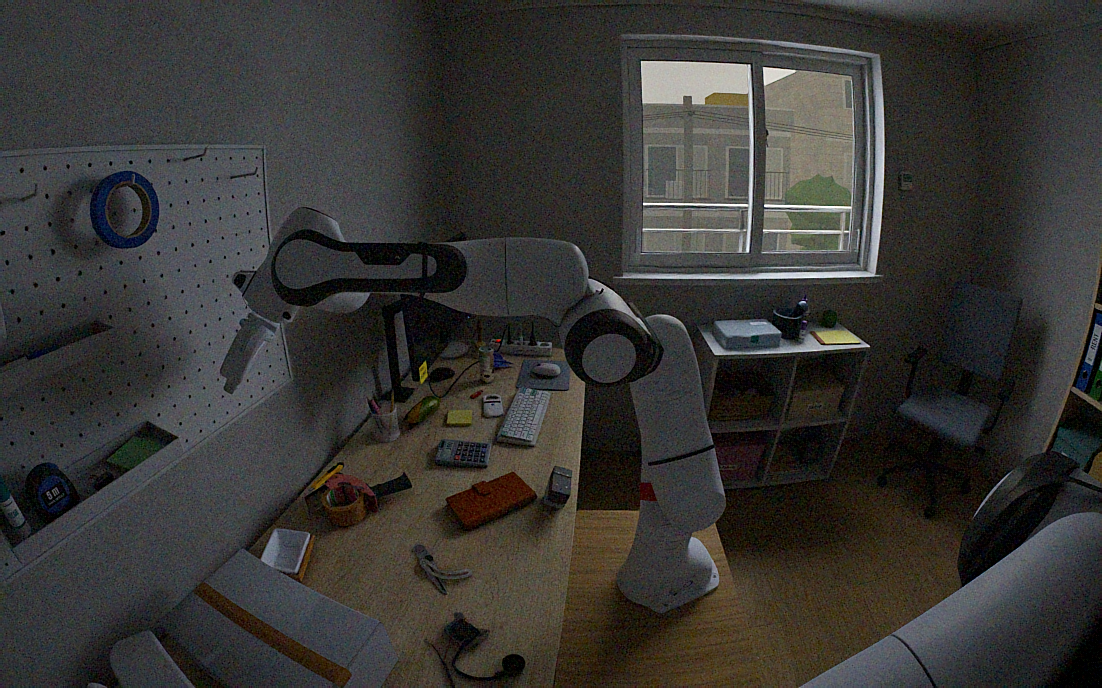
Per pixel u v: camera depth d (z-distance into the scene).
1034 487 0.061
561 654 0.505
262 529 0.733
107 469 0.378
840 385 1.447
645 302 1.888
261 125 0.827
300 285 0.475
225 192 0.707
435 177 1.905
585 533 0.820
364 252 0.497
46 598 0.204
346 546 0.709
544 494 0.895
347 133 1.180
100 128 0.451
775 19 1.550
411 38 1.585
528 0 1.779
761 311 1.765
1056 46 0.615
